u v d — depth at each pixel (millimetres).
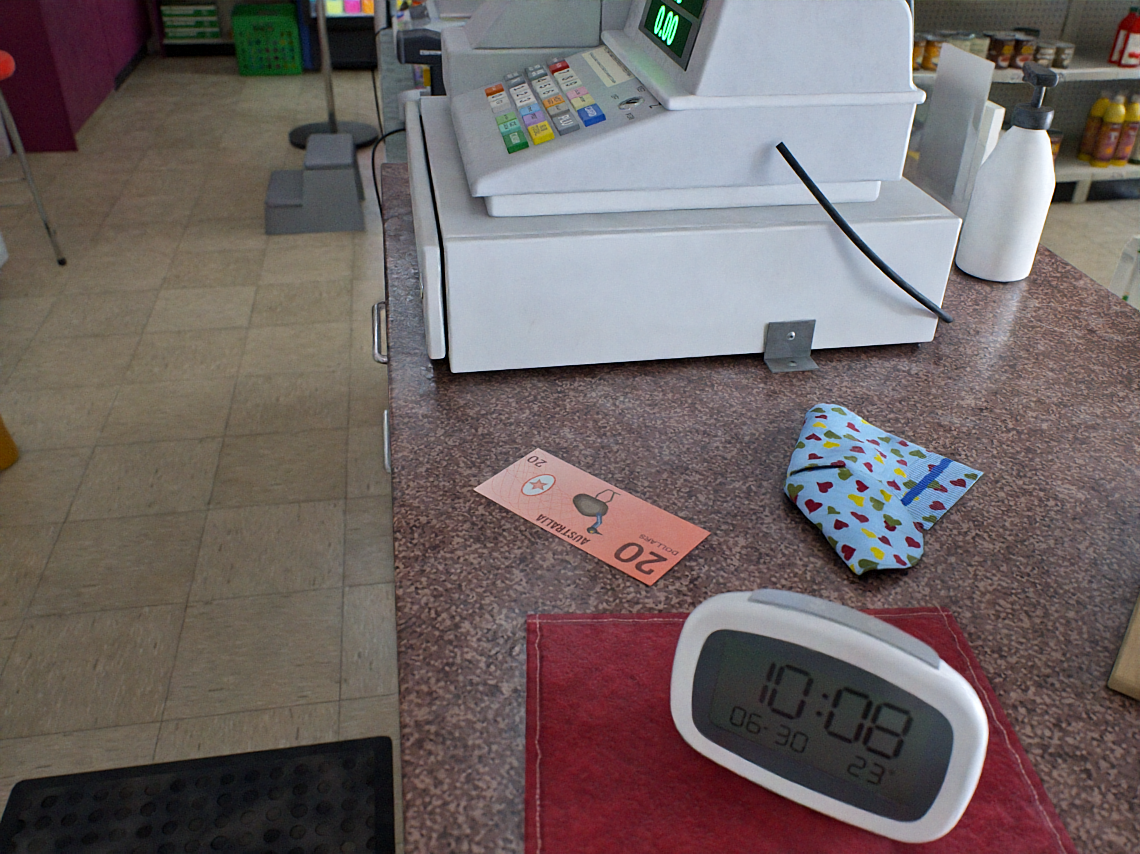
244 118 4765
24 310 2995
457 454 688
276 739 1671
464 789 458
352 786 1586
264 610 1931
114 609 1924
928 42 3621
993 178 916
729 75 715
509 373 785
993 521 637
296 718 1709
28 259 3313
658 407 747
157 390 2619
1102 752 484
